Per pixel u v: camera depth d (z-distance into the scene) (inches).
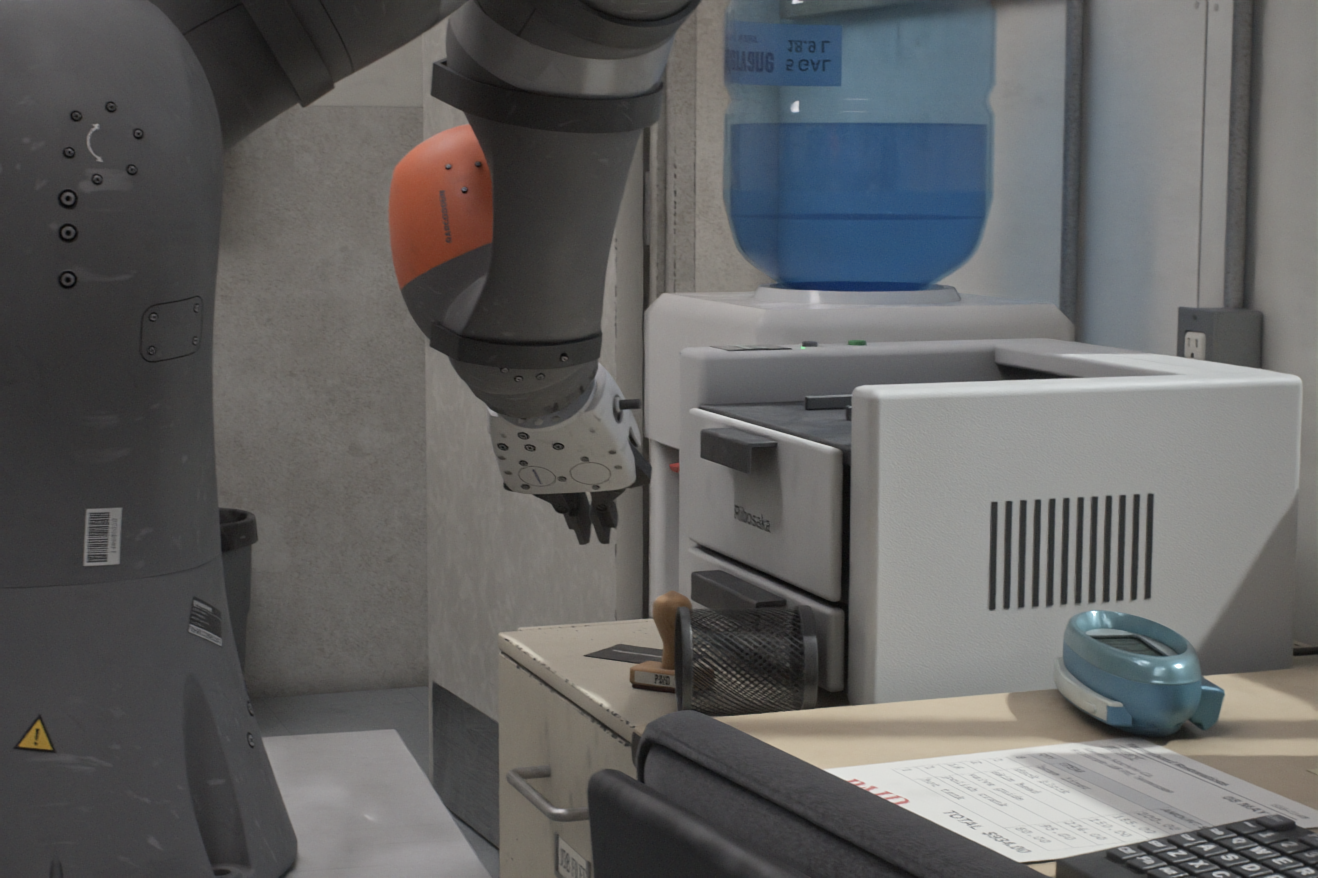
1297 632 81.82
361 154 188.03
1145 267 90.24
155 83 41.58
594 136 55.09
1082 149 94.37
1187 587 69.64
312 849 47.31
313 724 181.86
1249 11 82.21
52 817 41.99
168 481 43.24
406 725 181.64
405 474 192.39
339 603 191.73
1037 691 65.74
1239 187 82.92
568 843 72.73
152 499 43.03
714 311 88.58
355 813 49.91
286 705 188.13
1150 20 89.22
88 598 42.54
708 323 88.32
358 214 188.52
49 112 40.38
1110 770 57.03
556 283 56.75
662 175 123.41
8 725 42.09
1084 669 61.98
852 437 66.62
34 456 41.65
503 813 79.70
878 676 66.40
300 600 190.57
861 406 65.96
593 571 131.10
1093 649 61.37
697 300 90.83
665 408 93.15
